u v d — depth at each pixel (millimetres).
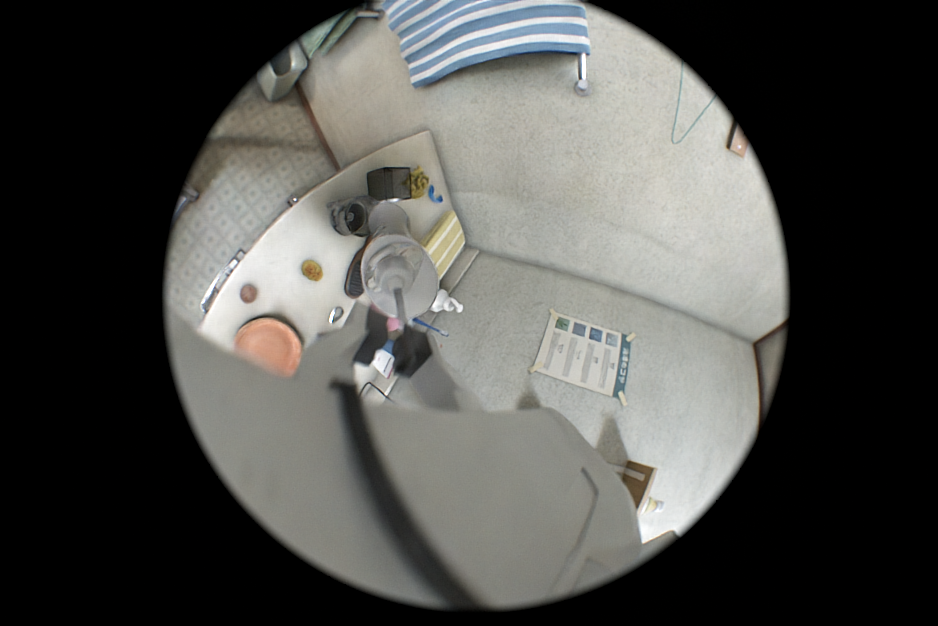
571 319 553
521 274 702
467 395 64
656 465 228
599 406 387
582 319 547
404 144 376
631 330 482
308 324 309
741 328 262
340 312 384
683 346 387
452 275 741
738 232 157
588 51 98
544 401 435
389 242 118
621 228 413
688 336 396
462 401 59
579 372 454
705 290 333
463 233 771
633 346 451
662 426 287
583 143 299
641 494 155
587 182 373
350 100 359
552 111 270
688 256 321
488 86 268
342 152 607
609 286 594
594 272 592
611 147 270
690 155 158
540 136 335
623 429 329
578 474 50
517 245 685
